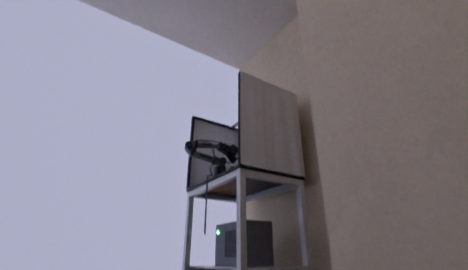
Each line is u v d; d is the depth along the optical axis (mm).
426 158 490
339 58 727
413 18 577
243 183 1691
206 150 2626
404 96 552
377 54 630
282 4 2723
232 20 2900
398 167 528
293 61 2717
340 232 598
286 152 1996
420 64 540
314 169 2148
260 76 3175
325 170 675
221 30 3026
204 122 2738
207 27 2982
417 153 505
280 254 2226
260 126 1933
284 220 2284
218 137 2780
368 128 604
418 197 485
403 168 519
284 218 2290
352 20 720
